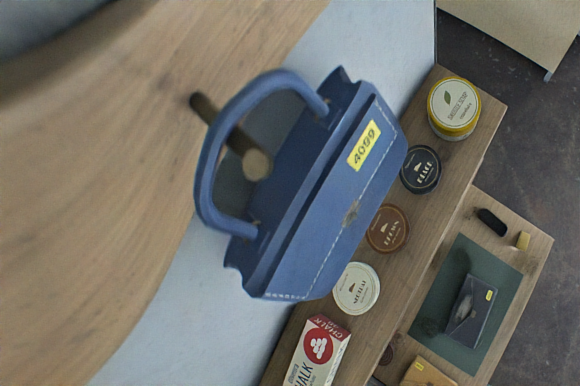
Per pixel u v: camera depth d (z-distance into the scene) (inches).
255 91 4.01
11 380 3.75
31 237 3.13
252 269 5.55
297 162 6.12
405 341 37.22
